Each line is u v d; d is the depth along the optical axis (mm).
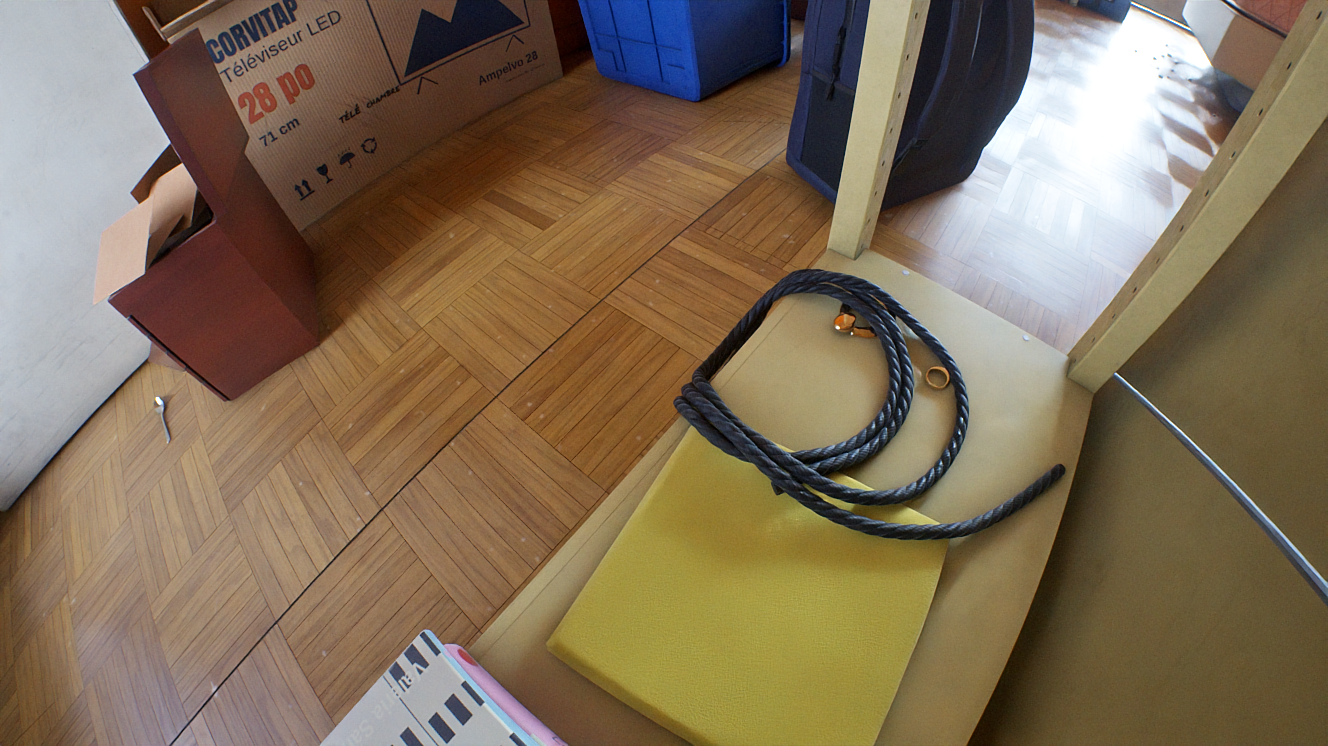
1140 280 285
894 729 241
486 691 242
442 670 222
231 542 438
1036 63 1120
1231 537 158
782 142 813
